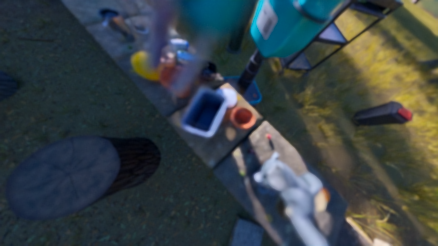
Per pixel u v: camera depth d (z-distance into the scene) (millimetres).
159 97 487
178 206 915
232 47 1641
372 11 963
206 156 447
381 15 988
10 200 455
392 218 1359
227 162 458
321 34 1219
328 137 1504
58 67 1068
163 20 122
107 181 545
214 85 580
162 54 159
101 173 550
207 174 1047
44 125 894
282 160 520
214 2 76
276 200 452
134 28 586
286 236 415
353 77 2237
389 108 1468
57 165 523
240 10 97
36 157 516
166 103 485
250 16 139
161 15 115
